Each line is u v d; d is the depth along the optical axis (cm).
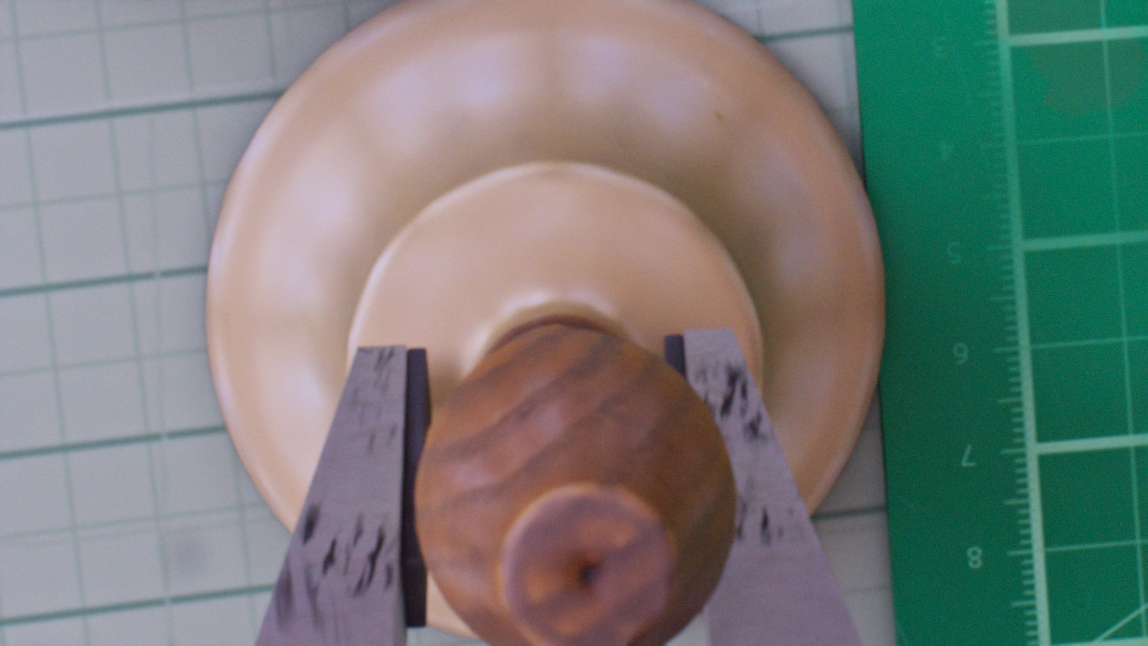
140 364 37.0
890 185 37.6
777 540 28.2
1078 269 37.8
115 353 37.0
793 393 35.7
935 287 37.7
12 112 36.8
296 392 35.5
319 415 35.1
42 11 36.8
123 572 37.0
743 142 35.8
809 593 27.6
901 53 37.6
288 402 35.7
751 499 28.7
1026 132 37.7
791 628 27.2
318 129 36.1
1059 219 37.8
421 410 30.1
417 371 30.6
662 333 31.5
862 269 36.8
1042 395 37.8
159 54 37.0
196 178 37.0
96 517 37.0
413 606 28.6
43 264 36.9
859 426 37.3
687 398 23.9
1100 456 37.9
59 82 36.8
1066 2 37.7
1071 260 37.8
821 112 37.2
